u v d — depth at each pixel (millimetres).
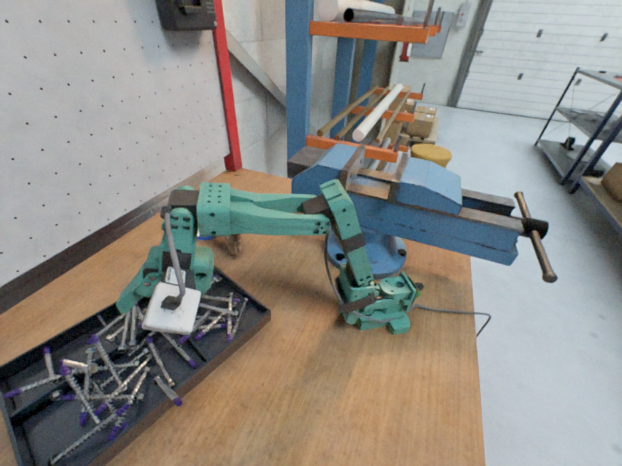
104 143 492
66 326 431
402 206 458
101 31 442
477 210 463
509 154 3567
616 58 4264
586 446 1102
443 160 2346
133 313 416
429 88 5473
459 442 334
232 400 359
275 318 458
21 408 320
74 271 520
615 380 1315
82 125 453
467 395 376
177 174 665
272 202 299
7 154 379
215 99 716
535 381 1295
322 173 471
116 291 488
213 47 663
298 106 1130
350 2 1029
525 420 1165
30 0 360
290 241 615
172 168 646
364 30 909
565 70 4547
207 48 648
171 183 655
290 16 960
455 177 481
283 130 1562
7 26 347
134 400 351
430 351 424
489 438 1109
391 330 444
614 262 1987
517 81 4848
